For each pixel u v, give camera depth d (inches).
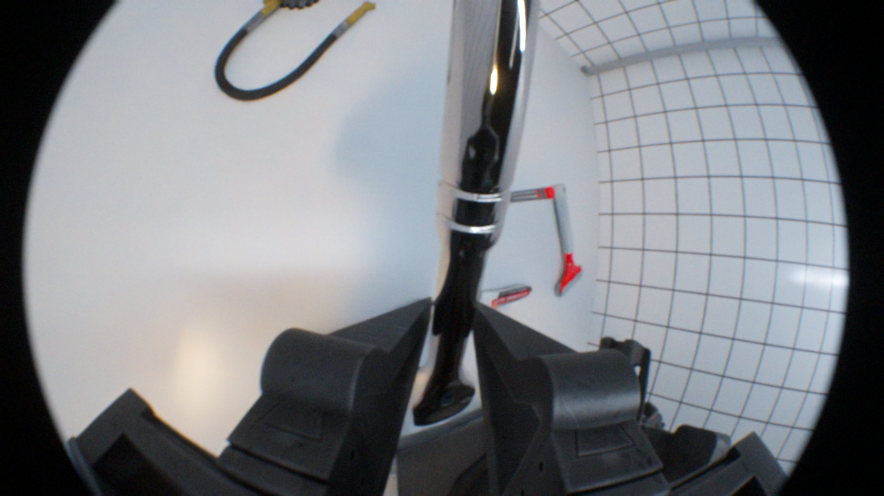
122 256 5.07
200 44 5.41
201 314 7.25
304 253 9.56
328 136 9.57
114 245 4.79
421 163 12.20
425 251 12.75
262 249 8.59
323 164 9.62
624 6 11.72
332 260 10.24
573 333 23.18
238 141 7.52
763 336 9.71
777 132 6.98
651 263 20.13
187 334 6.88
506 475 2.19
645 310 20.48
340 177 10.09
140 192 5.35
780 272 8.66
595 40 17.71
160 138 5.51
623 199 22.42
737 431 9.63
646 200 20.29
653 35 13.45
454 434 13.09
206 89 6.24
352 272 10.77
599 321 24.75
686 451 3.69
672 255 18.27
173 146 5.94
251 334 8.46
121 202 4.84
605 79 21.84
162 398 5.93
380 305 11.62
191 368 6.90
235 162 7.59
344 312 10.68
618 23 14.12
